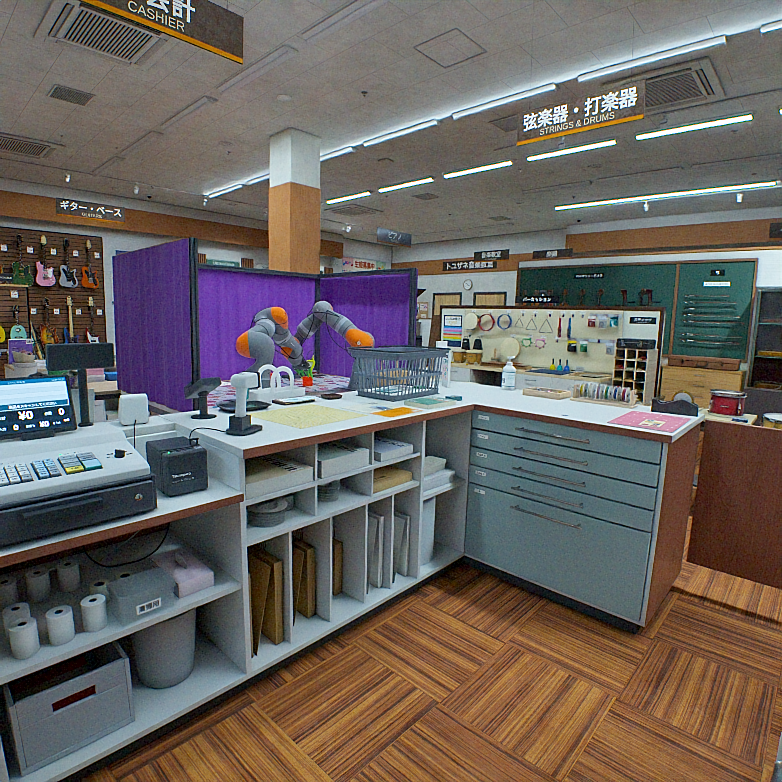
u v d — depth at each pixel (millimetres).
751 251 5810
